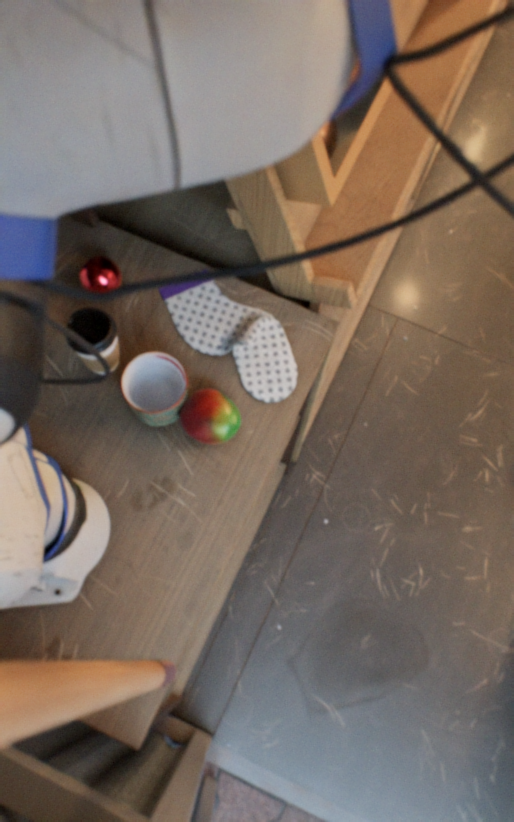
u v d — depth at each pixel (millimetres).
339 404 1938
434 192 2181
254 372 1009
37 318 291
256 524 1724
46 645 881
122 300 1044
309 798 1614
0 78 215
